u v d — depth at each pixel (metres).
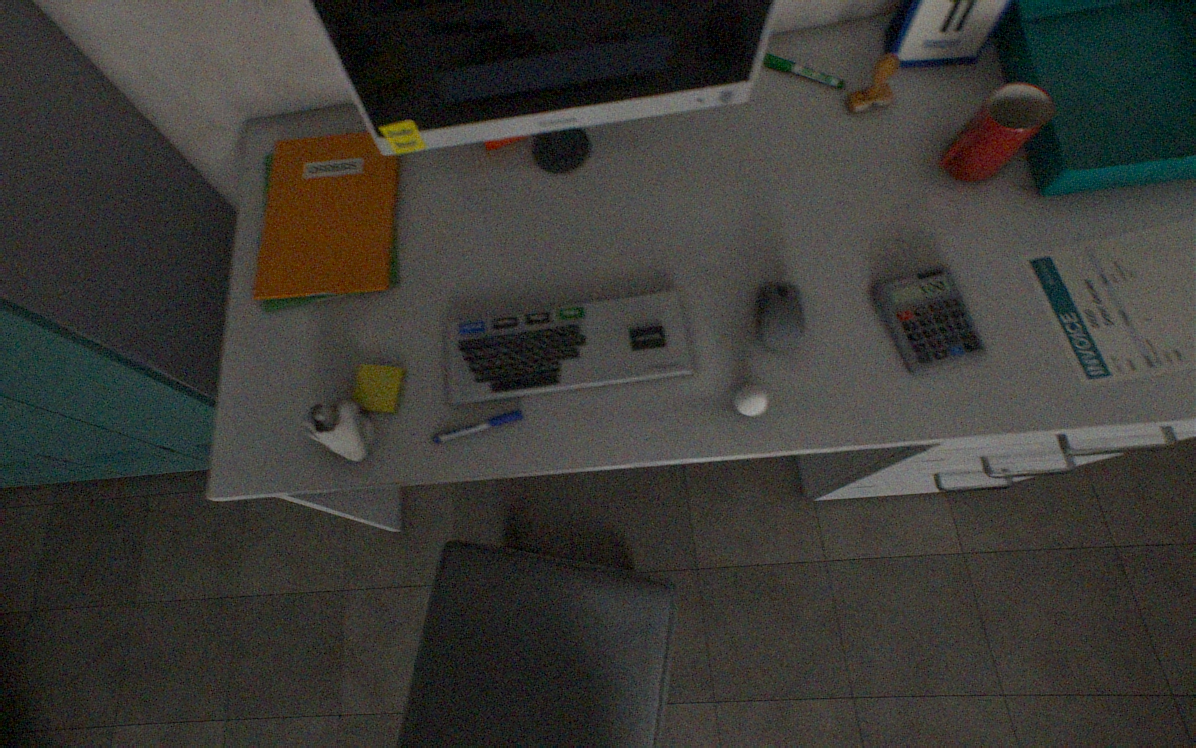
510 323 0.830
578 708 0.951
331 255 0.906
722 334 0.802
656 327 0.799
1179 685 1.243
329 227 0.921
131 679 1.536
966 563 1.352
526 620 0.996
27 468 1.469
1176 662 1.254
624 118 0.764
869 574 1.372
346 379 0.859
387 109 0.728
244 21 0.865
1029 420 0.719
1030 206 0.795
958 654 1.304
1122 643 1.274
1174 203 0.771
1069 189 0.778
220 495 0.834
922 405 0.740
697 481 1.484
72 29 0.872
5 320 0.768
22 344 0.835
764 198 0.852
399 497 1.558
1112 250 0.764
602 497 1.505
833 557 1.392
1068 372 0.729
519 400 0.814
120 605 1.597
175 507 1.657
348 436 0.783
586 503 1.506
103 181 0.913
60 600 1.624
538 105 0.735
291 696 1.469
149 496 1.678
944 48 0.851
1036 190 0.797
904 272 0.792
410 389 0.841
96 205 0.895
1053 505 1.363
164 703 1.507
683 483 1.488
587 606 0.993
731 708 1.332
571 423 0.795
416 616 1.483
